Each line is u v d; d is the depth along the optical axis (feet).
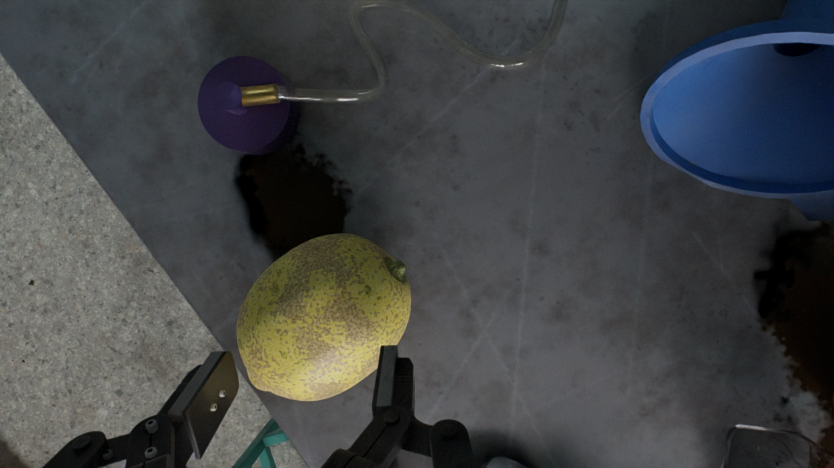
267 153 0.863
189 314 3.966
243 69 0.791
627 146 0.832
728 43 0.586
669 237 0.839
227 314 0.890
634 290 0.848
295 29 0.848
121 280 3.976
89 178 3.932
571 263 0.851
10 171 3.962
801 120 0.745
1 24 0.875
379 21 0.840
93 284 3.991
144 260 3.955
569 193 0.843
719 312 0.843
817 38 0.532
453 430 0.454
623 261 0.846
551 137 0.838
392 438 0.455
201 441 0.540
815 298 0.832
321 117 0.856
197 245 0.884
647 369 0.857
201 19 0.856
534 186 0.845
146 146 0.876
